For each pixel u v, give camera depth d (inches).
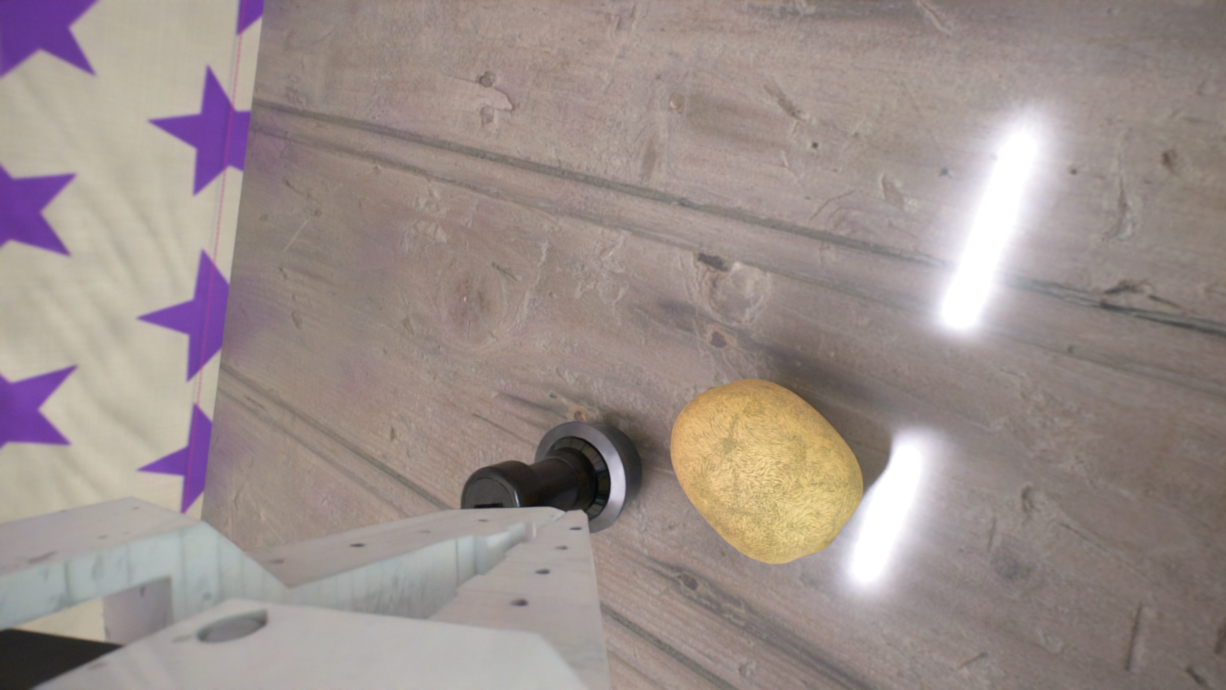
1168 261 5.68
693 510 8.24
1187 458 5.67
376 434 11.49
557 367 9.29
